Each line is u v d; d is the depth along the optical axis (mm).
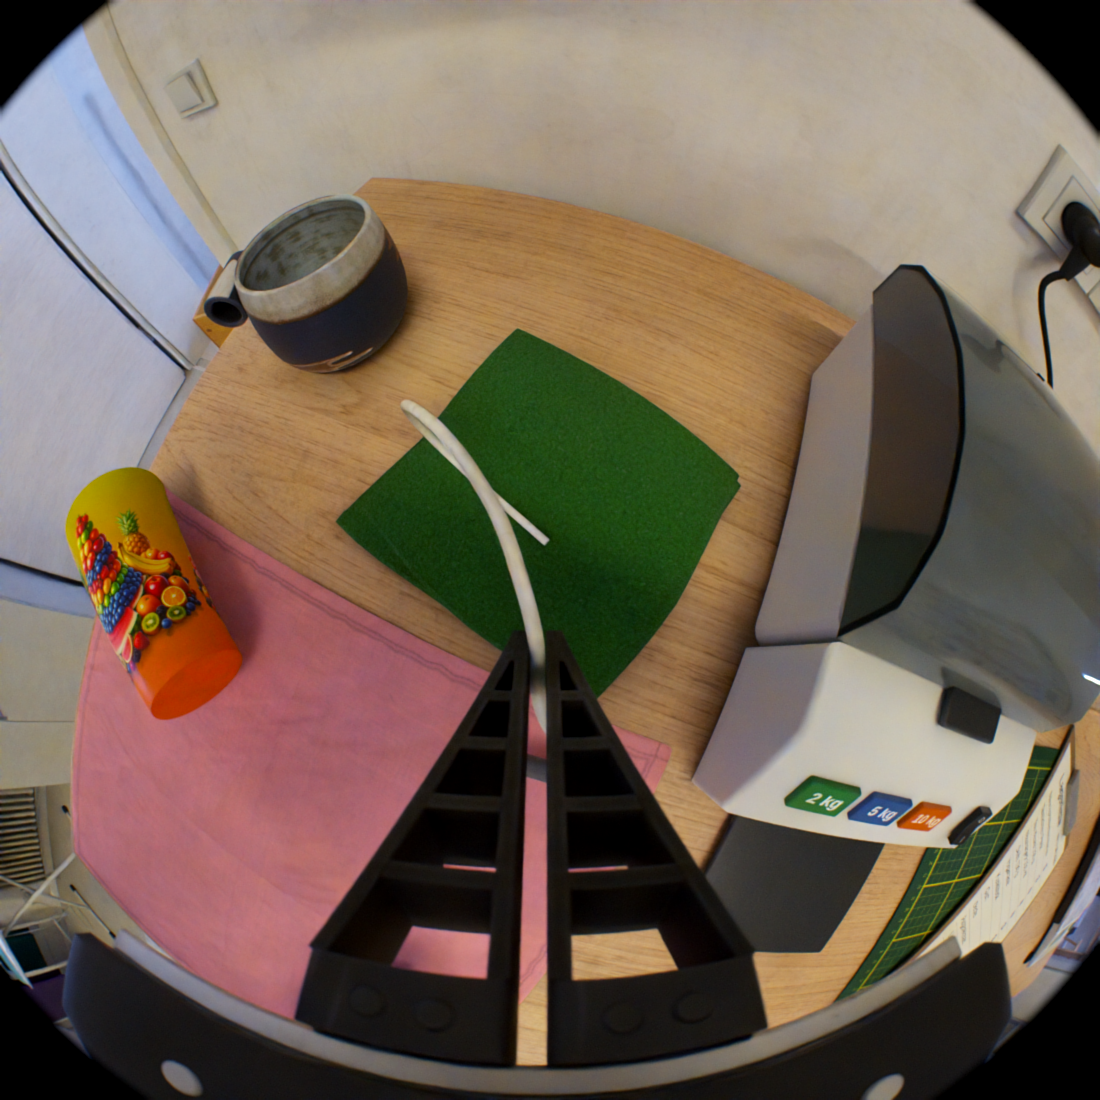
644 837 60
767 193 227
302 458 247
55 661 799
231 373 265
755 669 189
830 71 110
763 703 167
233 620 223
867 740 127
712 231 284
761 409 251
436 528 223
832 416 199
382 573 230
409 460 232
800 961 165
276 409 256
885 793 131
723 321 267
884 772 127
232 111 236
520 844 60
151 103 182
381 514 226
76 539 156
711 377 256
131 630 153
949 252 172
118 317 870
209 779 200
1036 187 66
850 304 275
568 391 240
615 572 217
